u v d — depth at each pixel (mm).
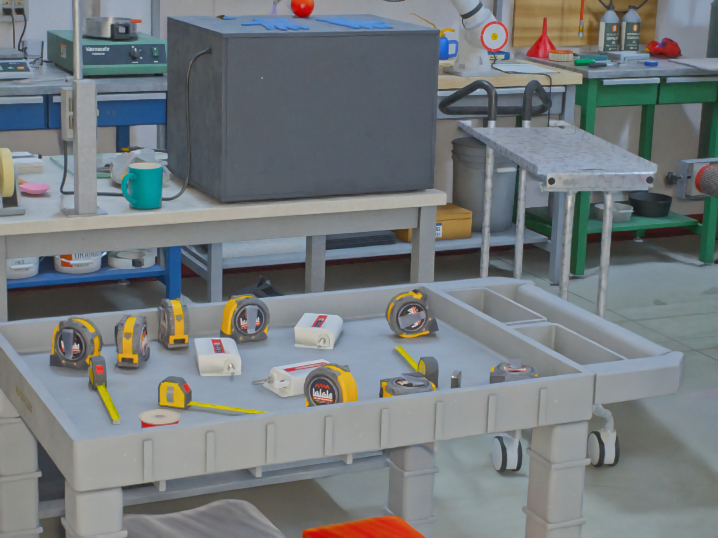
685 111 7357
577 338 2834
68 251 3444
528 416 2559
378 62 3656
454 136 6851
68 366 2718
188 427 2296
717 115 6678
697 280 6629
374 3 6530
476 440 4664
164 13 6149
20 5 5849
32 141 6046
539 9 6848
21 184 3686
